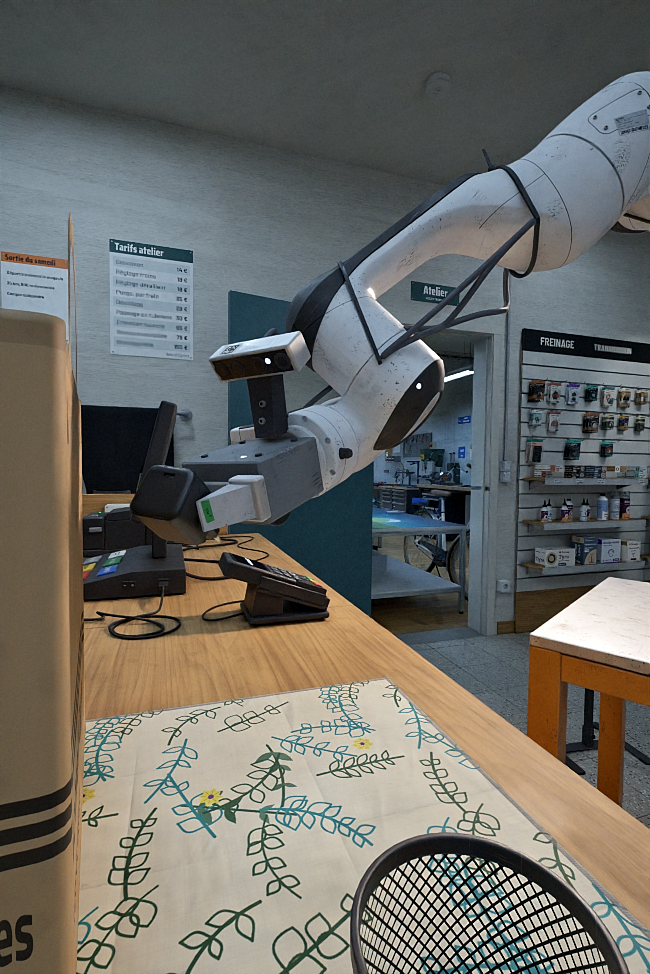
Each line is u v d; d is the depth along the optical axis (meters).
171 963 0.229
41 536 0.177
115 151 2.431
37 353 0.174
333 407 0.483
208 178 2.579
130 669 0.562
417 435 9.441
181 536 0.325
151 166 2.487
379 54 2.077
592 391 3.374
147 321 2.511
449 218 0.460
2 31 1.984
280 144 2.662
